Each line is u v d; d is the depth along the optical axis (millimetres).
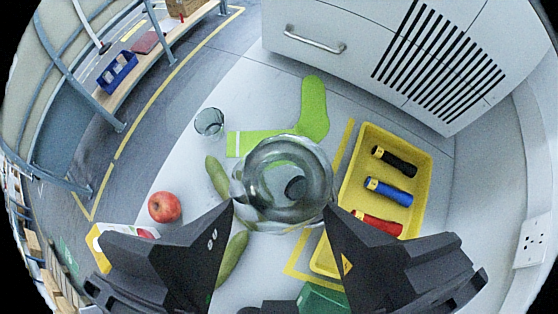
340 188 416
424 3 215
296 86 504
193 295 59
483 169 340
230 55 1569
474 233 285
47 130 495
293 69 526
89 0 393
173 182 388
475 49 216
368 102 507
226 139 436
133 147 1196
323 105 486
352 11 311
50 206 797
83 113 829
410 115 509
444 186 436
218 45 1614
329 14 340
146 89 1391
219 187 362
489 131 348
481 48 203
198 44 1613
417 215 376
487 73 231
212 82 1447
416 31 275
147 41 1306
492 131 334
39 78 280
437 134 496
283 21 403
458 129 406
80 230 852
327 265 349
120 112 1291
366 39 355
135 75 1207
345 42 388
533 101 153
